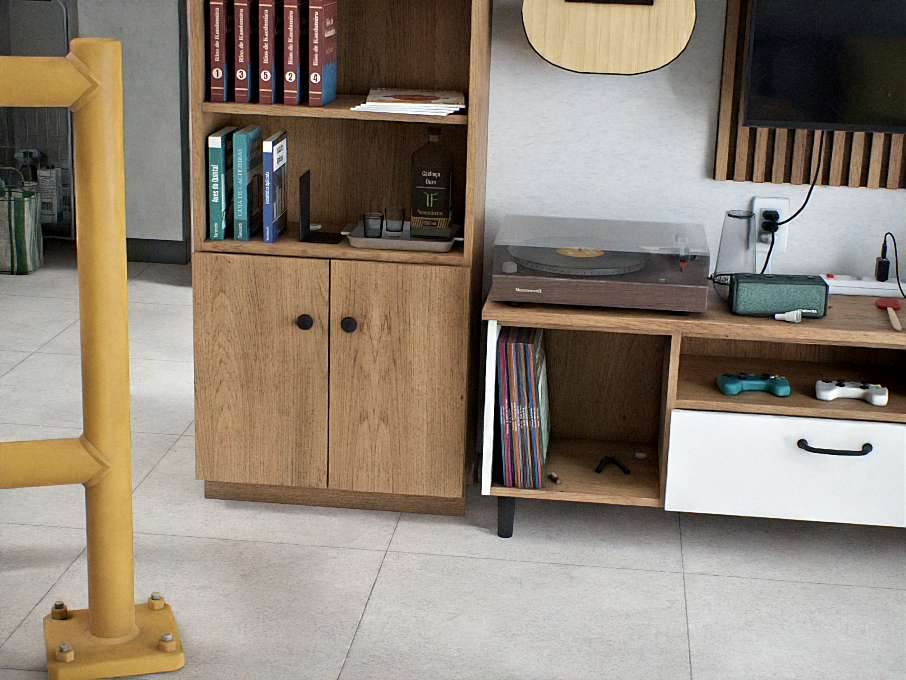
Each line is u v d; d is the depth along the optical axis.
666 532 3.373
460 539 3.300
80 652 2.690
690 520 3.443
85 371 2.608
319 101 3.191
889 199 3.357
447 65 3.368
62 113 5.881
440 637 2.861
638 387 3.508
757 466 3.151
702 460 3.160
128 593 2.727
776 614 2.999
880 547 3.331
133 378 4.309
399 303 3.231
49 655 2.678
